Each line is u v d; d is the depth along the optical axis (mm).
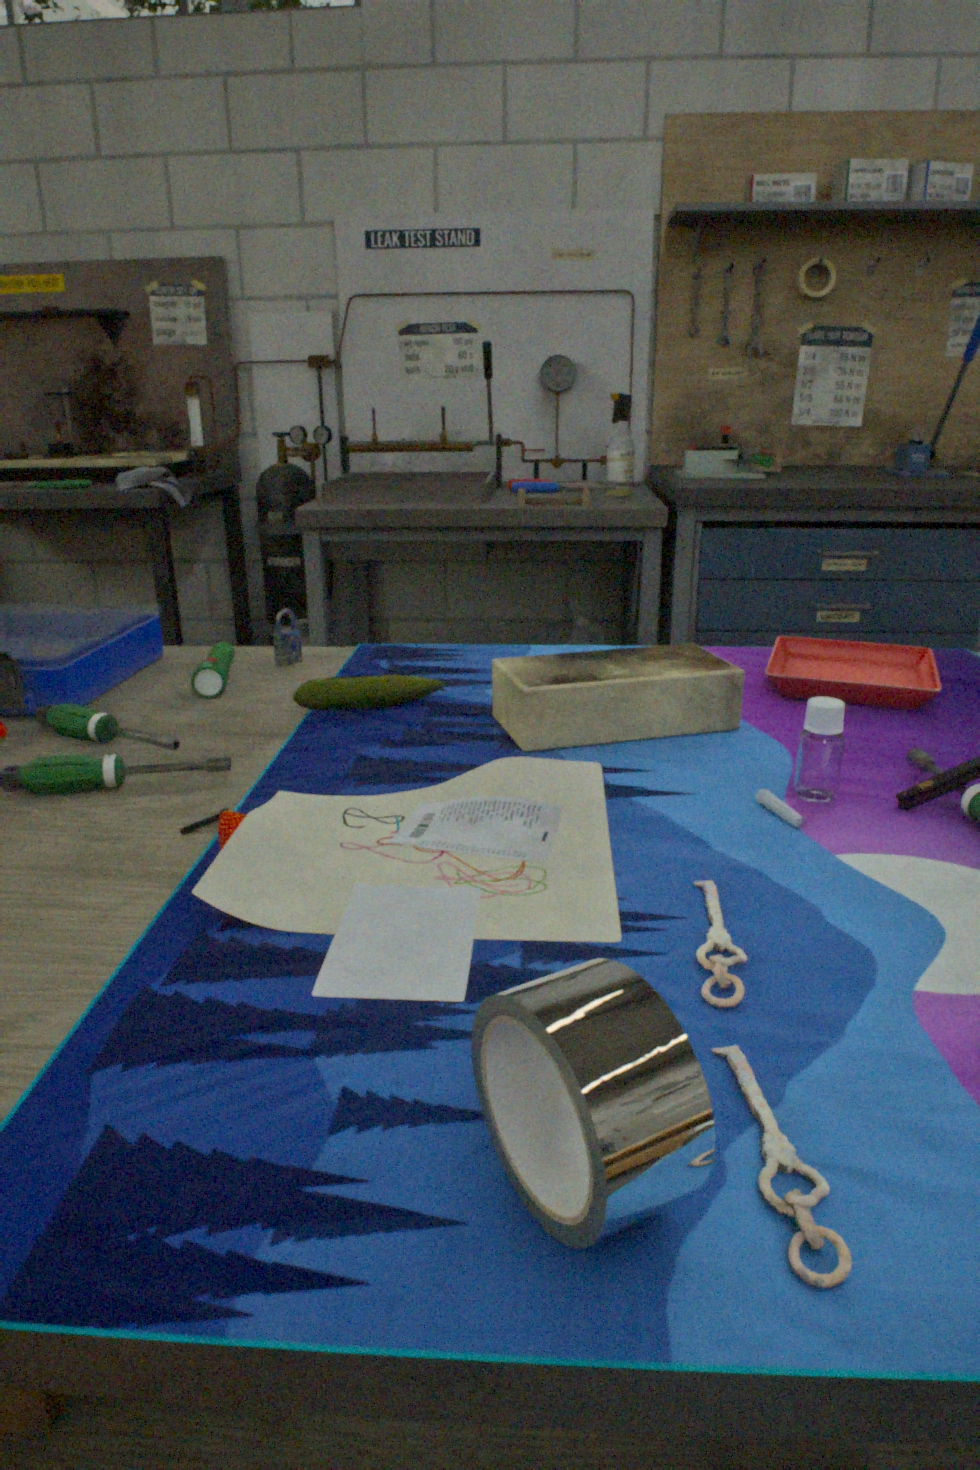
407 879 672
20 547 3178
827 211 2515
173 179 2762
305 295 2851
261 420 2973
